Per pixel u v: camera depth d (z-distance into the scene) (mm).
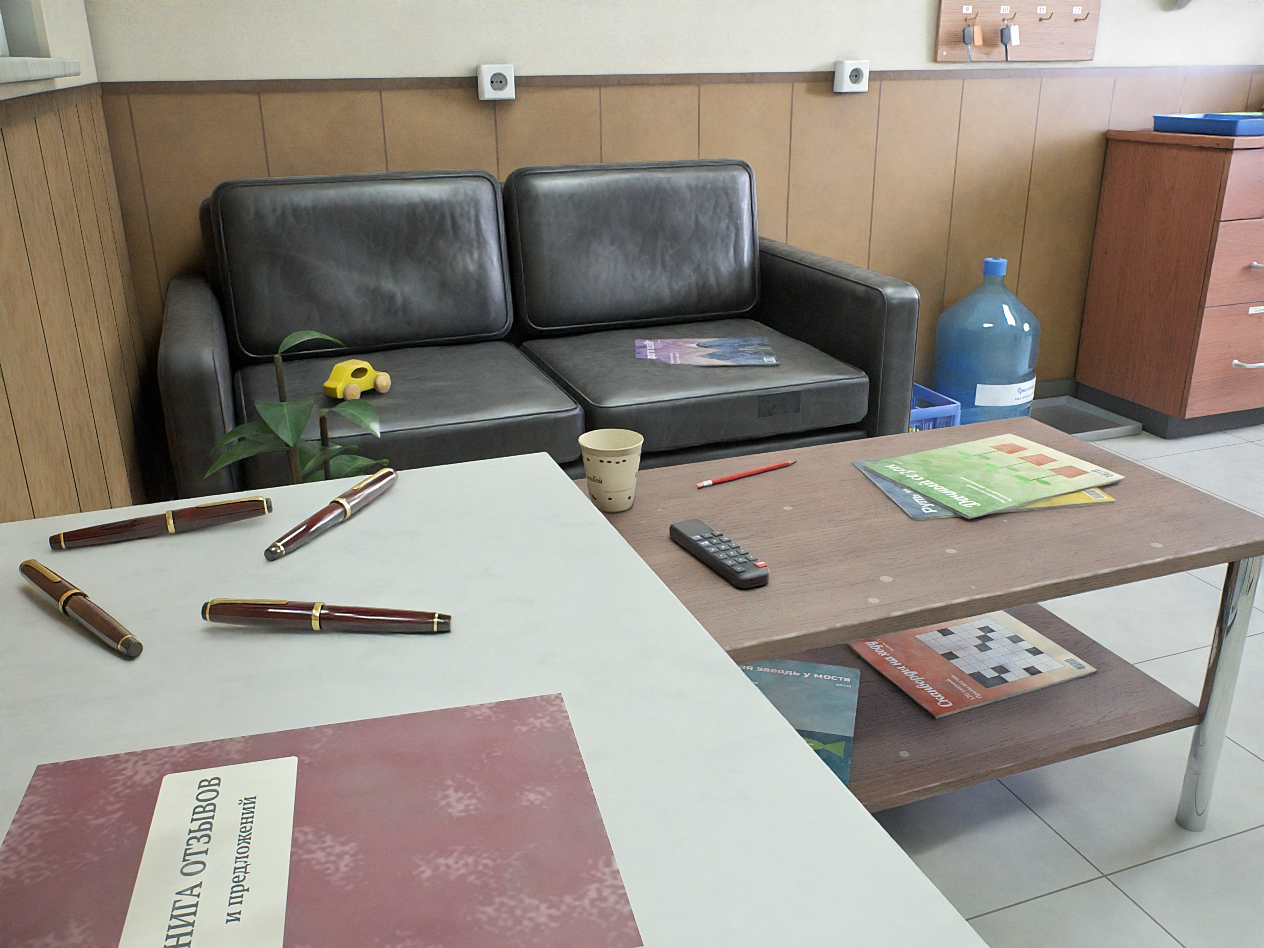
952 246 2995
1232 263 2812
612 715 480
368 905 358
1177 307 2908
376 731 450
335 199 2147
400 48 2334
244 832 392
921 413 2724
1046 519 1369
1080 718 1436
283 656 530
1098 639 1984
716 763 447
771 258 2498
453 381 2011
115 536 653
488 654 530
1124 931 1323
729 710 483
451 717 459
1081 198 3095
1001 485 1449
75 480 1211
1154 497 1433
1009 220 3033
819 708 1454
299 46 2265
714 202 2431
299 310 2161
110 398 1634
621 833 407
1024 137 2960
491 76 2391
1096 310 3183
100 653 535
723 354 2195
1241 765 1629
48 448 1083
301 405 1365
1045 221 3077
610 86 2519
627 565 622
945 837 1485
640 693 497
